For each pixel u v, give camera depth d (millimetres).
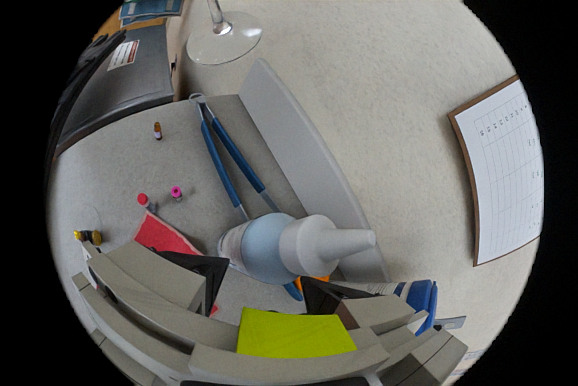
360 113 167
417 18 51
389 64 112
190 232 157
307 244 63
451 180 115
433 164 127
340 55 143
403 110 130
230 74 293
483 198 76
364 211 220
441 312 145
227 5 181
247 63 245
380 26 88
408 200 166
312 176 238
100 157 86
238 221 202
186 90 558
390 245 207
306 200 268
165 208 145
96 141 80
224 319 136
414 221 167
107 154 96
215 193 195
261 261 78
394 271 215
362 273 244
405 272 198
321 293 76
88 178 68
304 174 247
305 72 186
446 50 54
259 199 234
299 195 275
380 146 168
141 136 139
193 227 162
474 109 59
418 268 178
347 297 63
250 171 211
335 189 218
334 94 177
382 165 176
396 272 212
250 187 231
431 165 130
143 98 188
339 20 112
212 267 67
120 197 105
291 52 180
